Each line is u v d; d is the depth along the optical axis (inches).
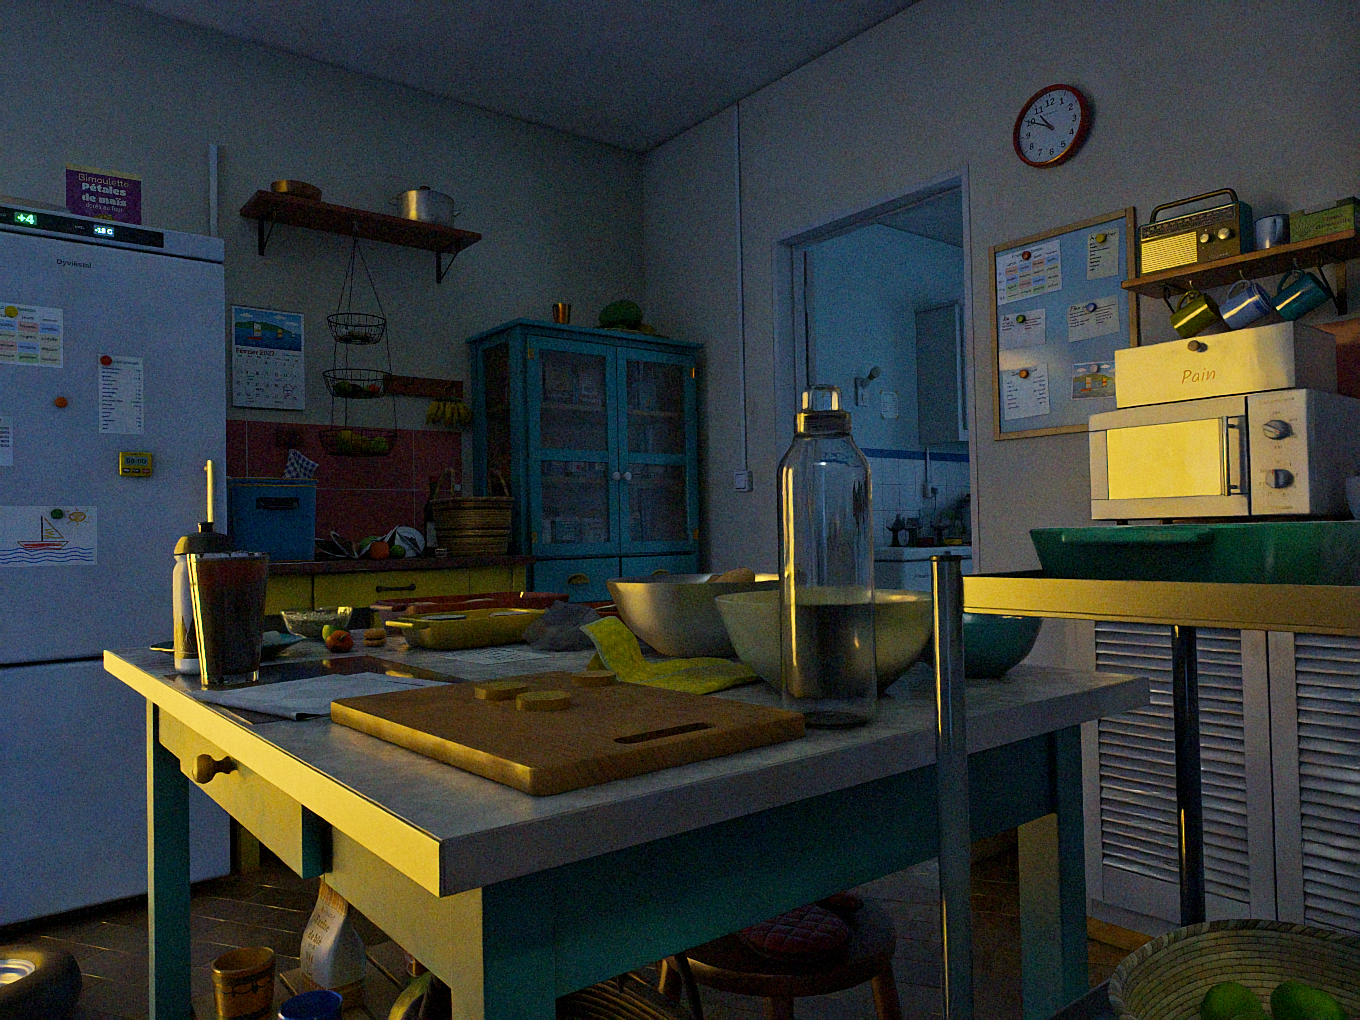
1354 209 80.25
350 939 56.66
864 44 130.93
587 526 147.57
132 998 77.23
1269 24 91.32
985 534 116.07
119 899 93.90
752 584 46.33
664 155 166.69
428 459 144.19
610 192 167.27
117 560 94.57
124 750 94.43
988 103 115.60
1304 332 78.66
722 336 154.58
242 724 33.13
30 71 114.32
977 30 116.80
